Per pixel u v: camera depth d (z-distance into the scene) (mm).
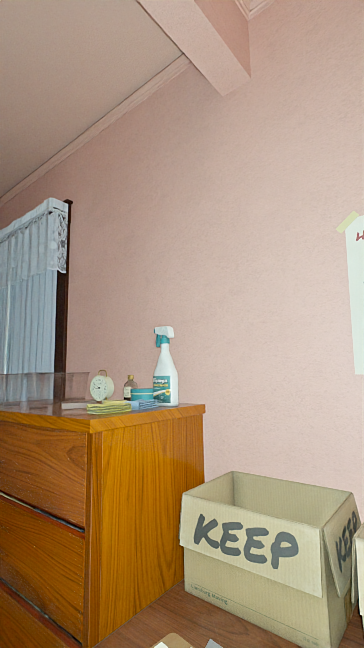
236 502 1026
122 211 1615
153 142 1522
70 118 1784
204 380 1214
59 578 849
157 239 1443
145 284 1462
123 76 1542
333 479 914
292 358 1019
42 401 1481
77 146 1921
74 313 1786
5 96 1638
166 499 993
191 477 1090
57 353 1810
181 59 1429
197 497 826
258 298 1111
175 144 1431
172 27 1034
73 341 1765
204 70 1181
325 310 972
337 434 919
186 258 1328
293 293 1037
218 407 1166
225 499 993
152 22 1311
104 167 1746
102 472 835
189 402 1247
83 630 773
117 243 1614
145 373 1407
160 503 973
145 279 1465
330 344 954
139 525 906
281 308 1057
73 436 873
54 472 911
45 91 1614
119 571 842
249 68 1218
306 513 898
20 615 943
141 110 1600
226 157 1253
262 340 1087
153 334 1400
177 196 1393
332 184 996
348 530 740
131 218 1567
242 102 1233
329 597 638
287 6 1155
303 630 649
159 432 1002
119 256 1595
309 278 1011
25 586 943
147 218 1496
